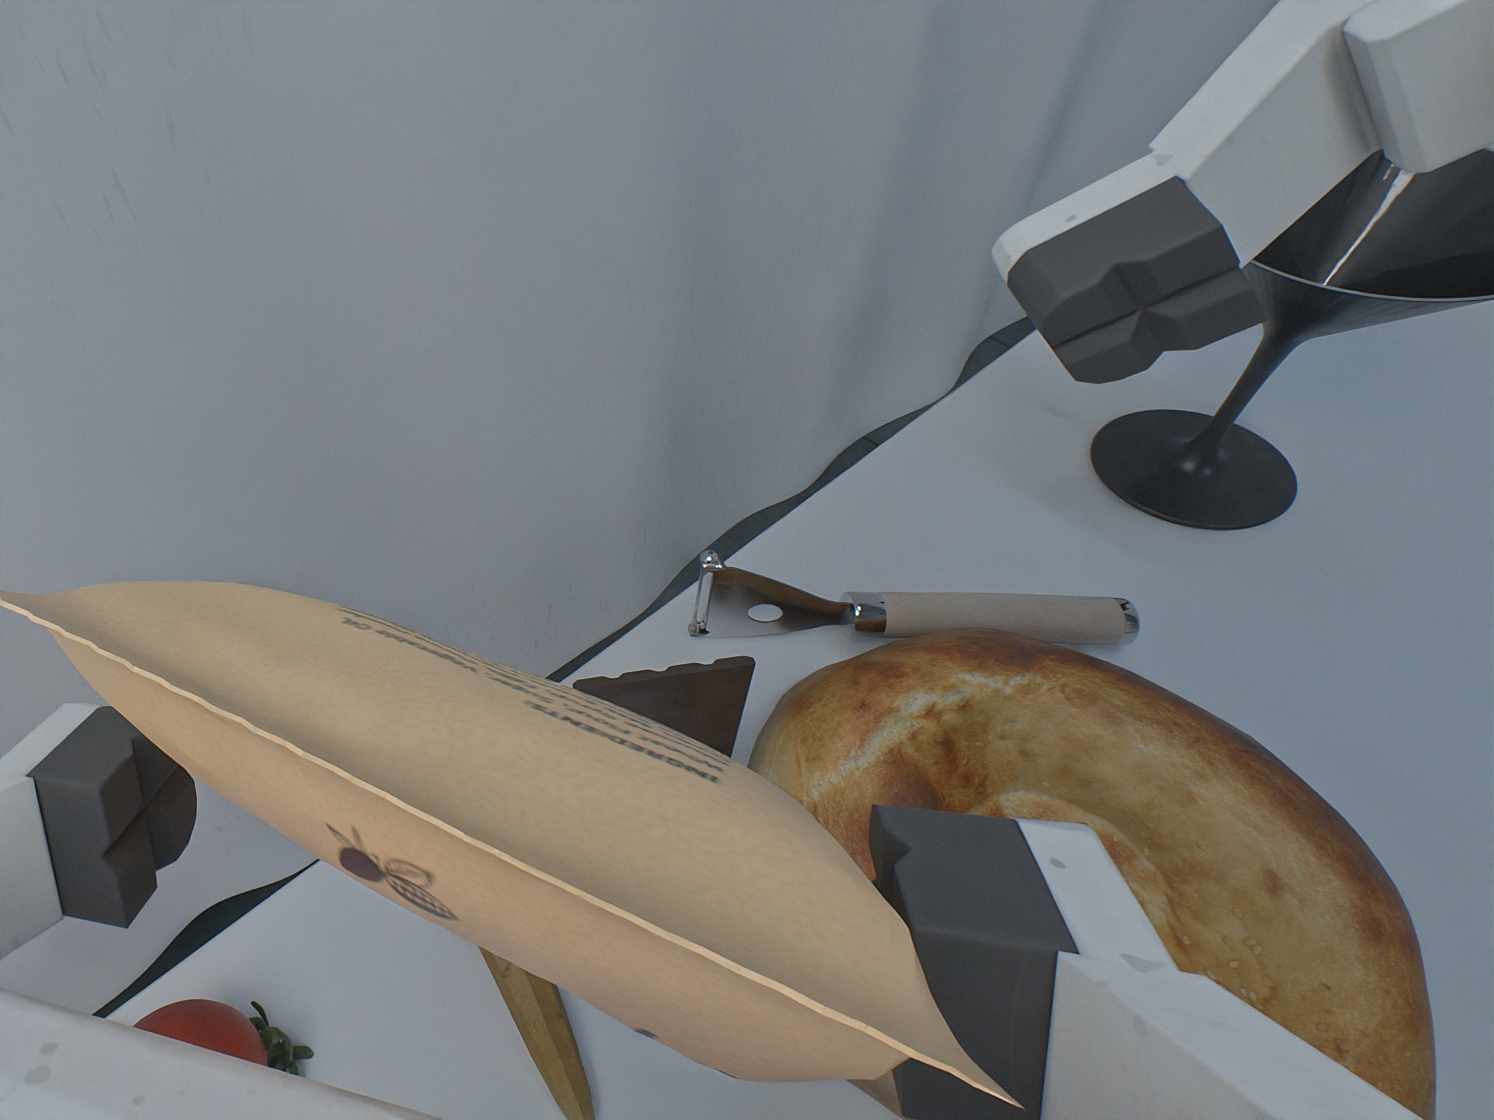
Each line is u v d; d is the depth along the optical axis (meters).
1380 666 0.415
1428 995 0.321
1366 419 0.489
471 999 0.419
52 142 0.205
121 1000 0.585
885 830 0.076
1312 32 0.099
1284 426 0.498
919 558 0.501
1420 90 0.097
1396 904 0.333
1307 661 0.423
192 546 0.299
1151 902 0.364
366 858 0.077
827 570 0.510
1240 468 0.480
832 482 0.545
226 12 0.214
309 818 0.079
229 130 0.230
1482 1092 0.323
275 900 0.469
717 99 0.315
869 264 0.431
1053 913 0.066
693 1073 0.382
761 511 1.411
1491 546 0.435
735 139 0.335
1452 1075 0.328
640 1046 0.393
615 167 0.303
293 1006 0.436
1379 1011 0.315
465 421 0.346
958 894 0.068
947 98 0.392
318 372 0.294
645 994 0.065
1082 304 0.106
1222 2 0.464
